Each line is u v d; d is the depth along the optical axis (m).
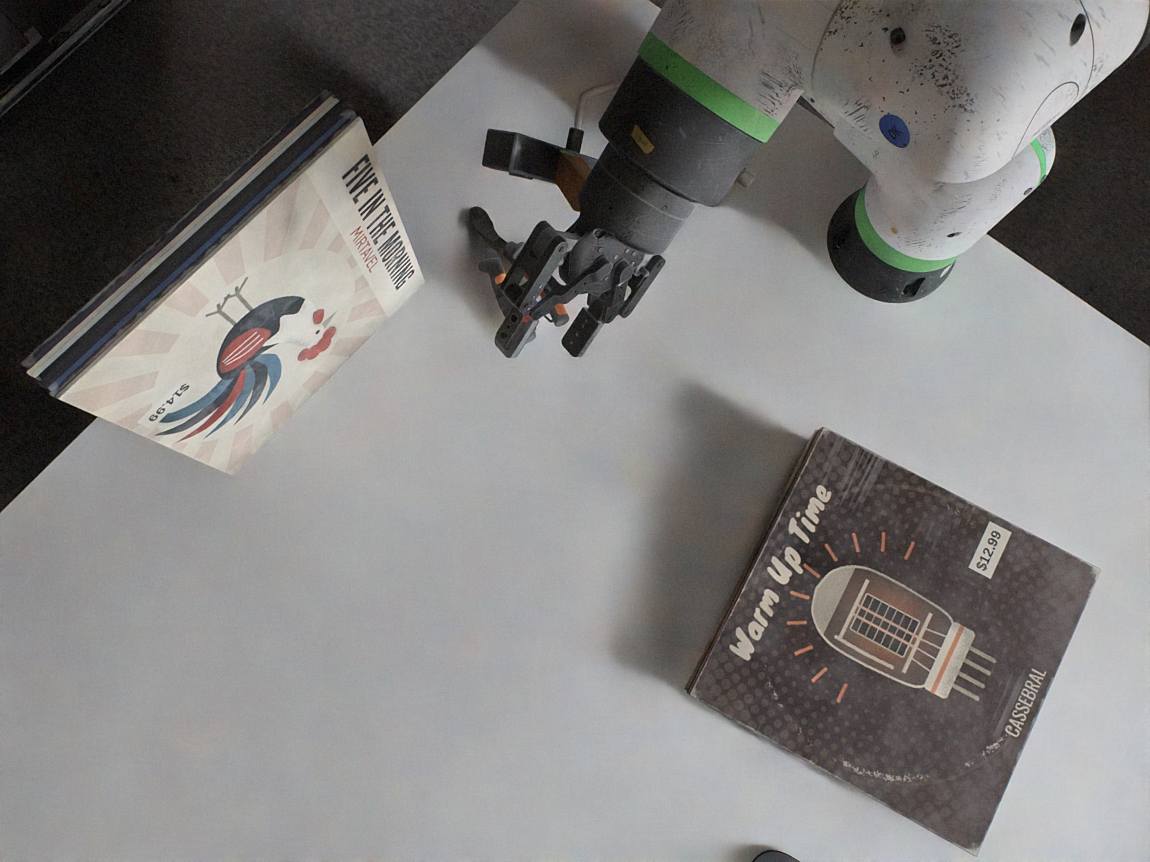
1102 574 0.863
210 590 0.841
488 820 0.791
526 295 0.528
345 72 1.837
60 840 0.780
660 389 0.905
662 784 0.803
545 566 0.854
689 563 0.858
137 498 0.864
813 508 0.812
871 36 0.400
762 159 0.981
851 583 0.799
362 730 0.810
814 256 0.950
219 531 0.857
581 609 0.844
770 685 0.784
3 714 0.807
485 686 0.823
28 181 1.753
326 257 0.723
